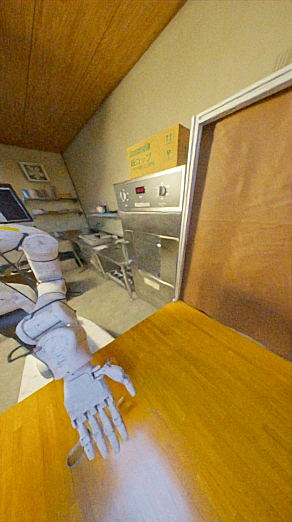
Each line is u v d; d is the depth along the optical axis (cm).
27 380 72.0
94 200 221.9
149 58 79.4
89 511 24.2
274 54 52.0
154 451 29.8
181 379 41.7
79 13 62.1
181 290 70.4
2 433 33.1
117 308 161.8
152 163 73.1
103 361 47.5
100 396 26.4
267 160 27.0
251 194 31.4
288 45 49.3
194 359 46.8
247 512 23.5
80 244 207.4
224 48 59.4
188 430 32.3
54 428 33.5
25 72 87.8
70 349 26.9
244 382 40.3
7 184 198.0
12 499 25.5
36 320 29.7
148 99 90.7
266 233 32.4
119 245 187.0
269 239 32.5
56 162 220.8
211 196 37.3
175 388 39.7
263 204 30.4
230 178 32.3
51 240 42.8
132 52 79.1
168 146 63.3
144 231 90.5
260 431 31.7
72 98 110.4
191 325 59.8
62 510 24.4
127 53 79.5
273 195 28.5
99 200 209.8
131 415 35.0
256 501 24.4
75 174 223.0
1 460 29.5
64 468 28.3
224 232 40.0
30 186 214.5
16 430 33.5
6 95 104.6
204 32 61.0
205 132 31.6
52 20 64.0
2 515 24.2
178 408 35.8
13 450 30.7
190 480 26.5
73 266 267.8
